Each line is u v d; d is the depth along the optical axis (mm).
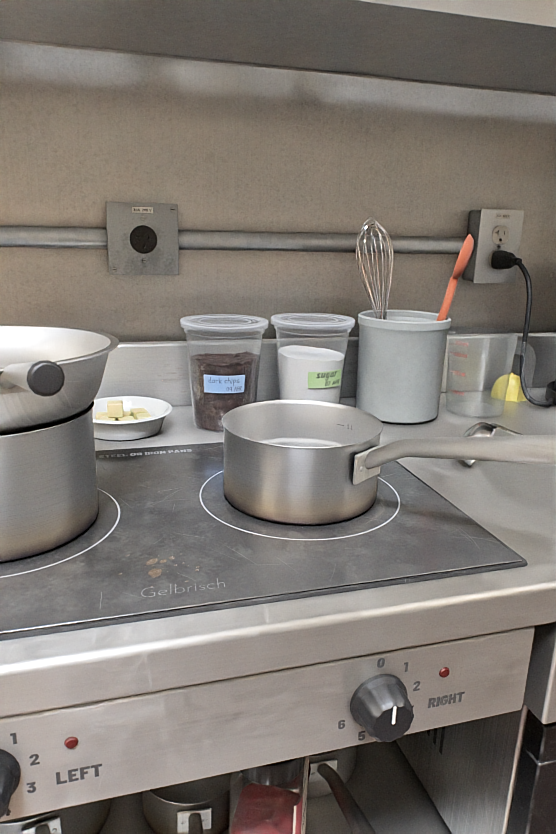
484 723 726
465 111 1060
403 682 514
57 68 880
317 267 1064
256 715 482
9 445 500
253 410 715
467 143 1077
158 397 988
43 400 498
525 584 524
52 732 436
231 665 458
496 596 512
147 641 440
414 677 516
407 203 1077
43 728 434
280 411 732
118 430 824
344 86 994
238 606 481
